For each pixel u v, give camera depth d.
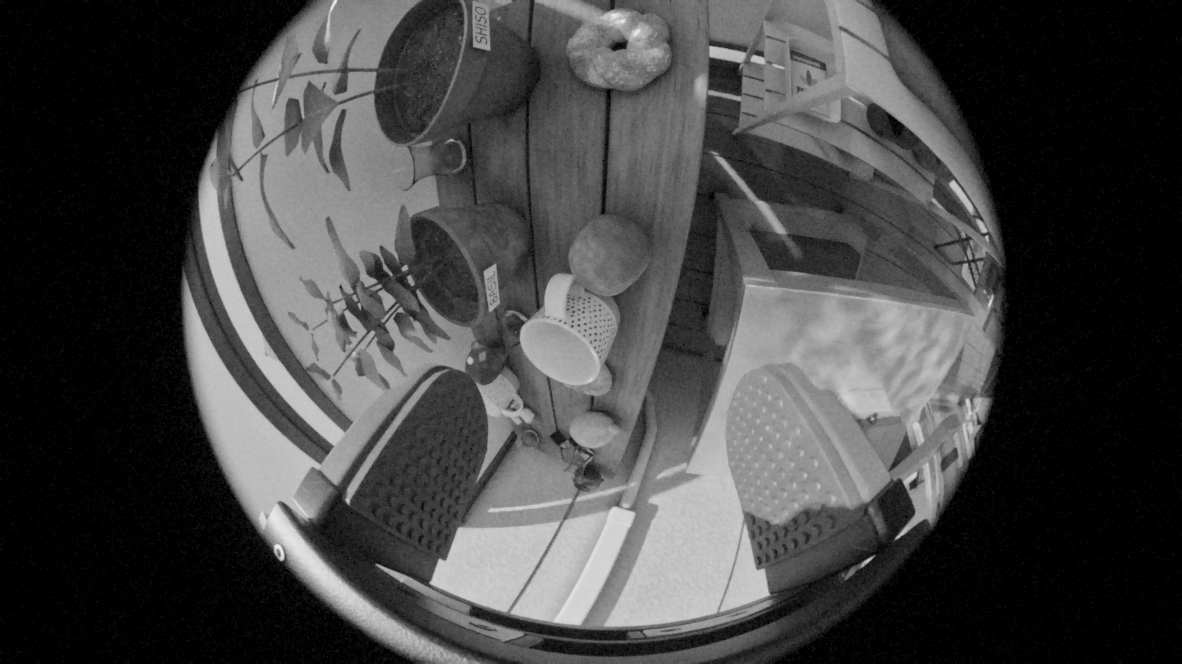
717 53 0.461
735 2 0.185
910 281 0.513
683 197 0.213
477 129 0.244
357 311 0.156
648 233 0.245
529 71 0.168
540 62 0.179
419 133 0.158
